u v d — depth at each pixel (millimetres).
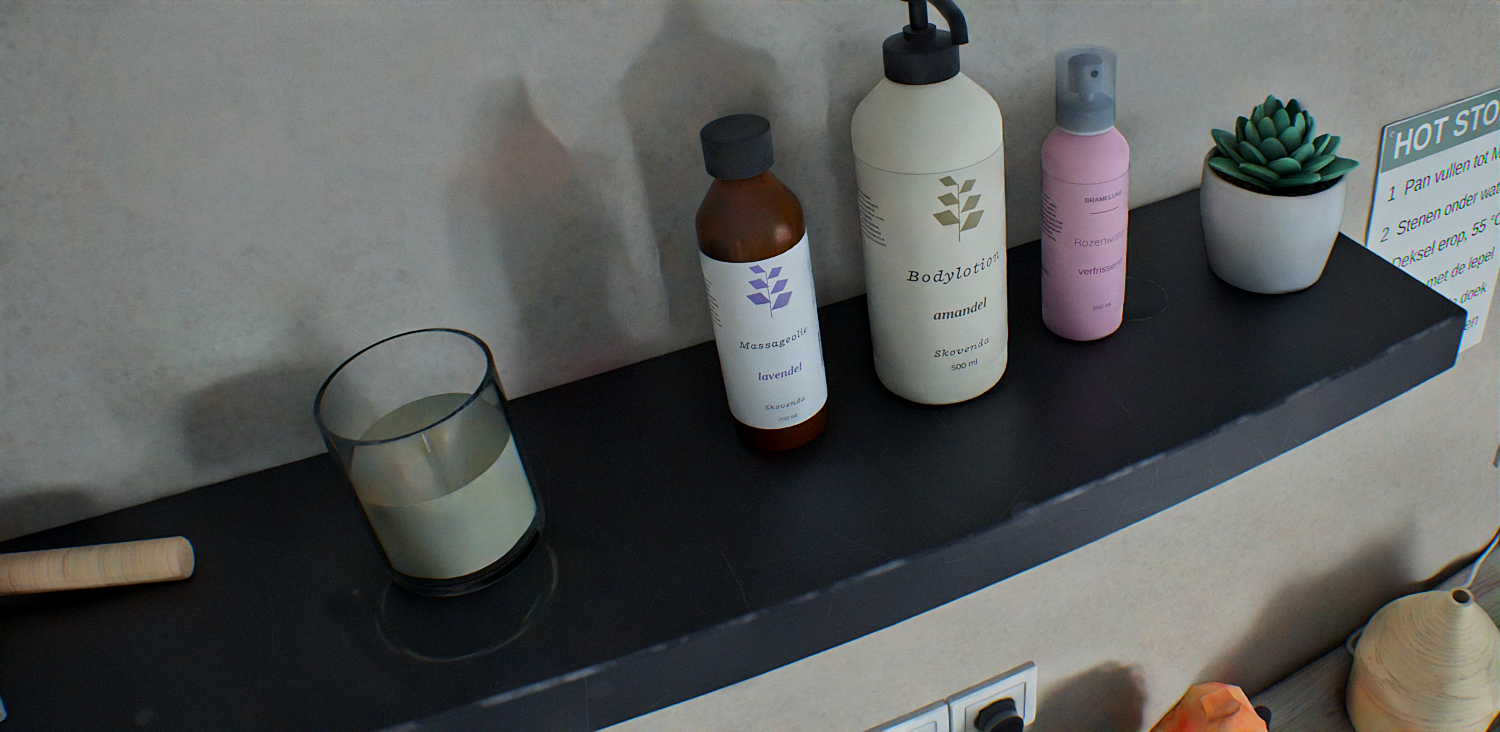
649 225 536
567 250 524
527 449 505
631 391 541
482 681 379
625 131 509
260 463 506
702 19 500
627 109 505
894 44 445
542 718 384
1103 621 852
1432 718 850
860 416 505
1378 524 986
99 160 415
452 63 463
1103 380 507
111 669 385
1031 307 571
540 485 481
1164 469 460
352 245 479
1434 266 821
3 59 380
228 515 474
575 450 502
